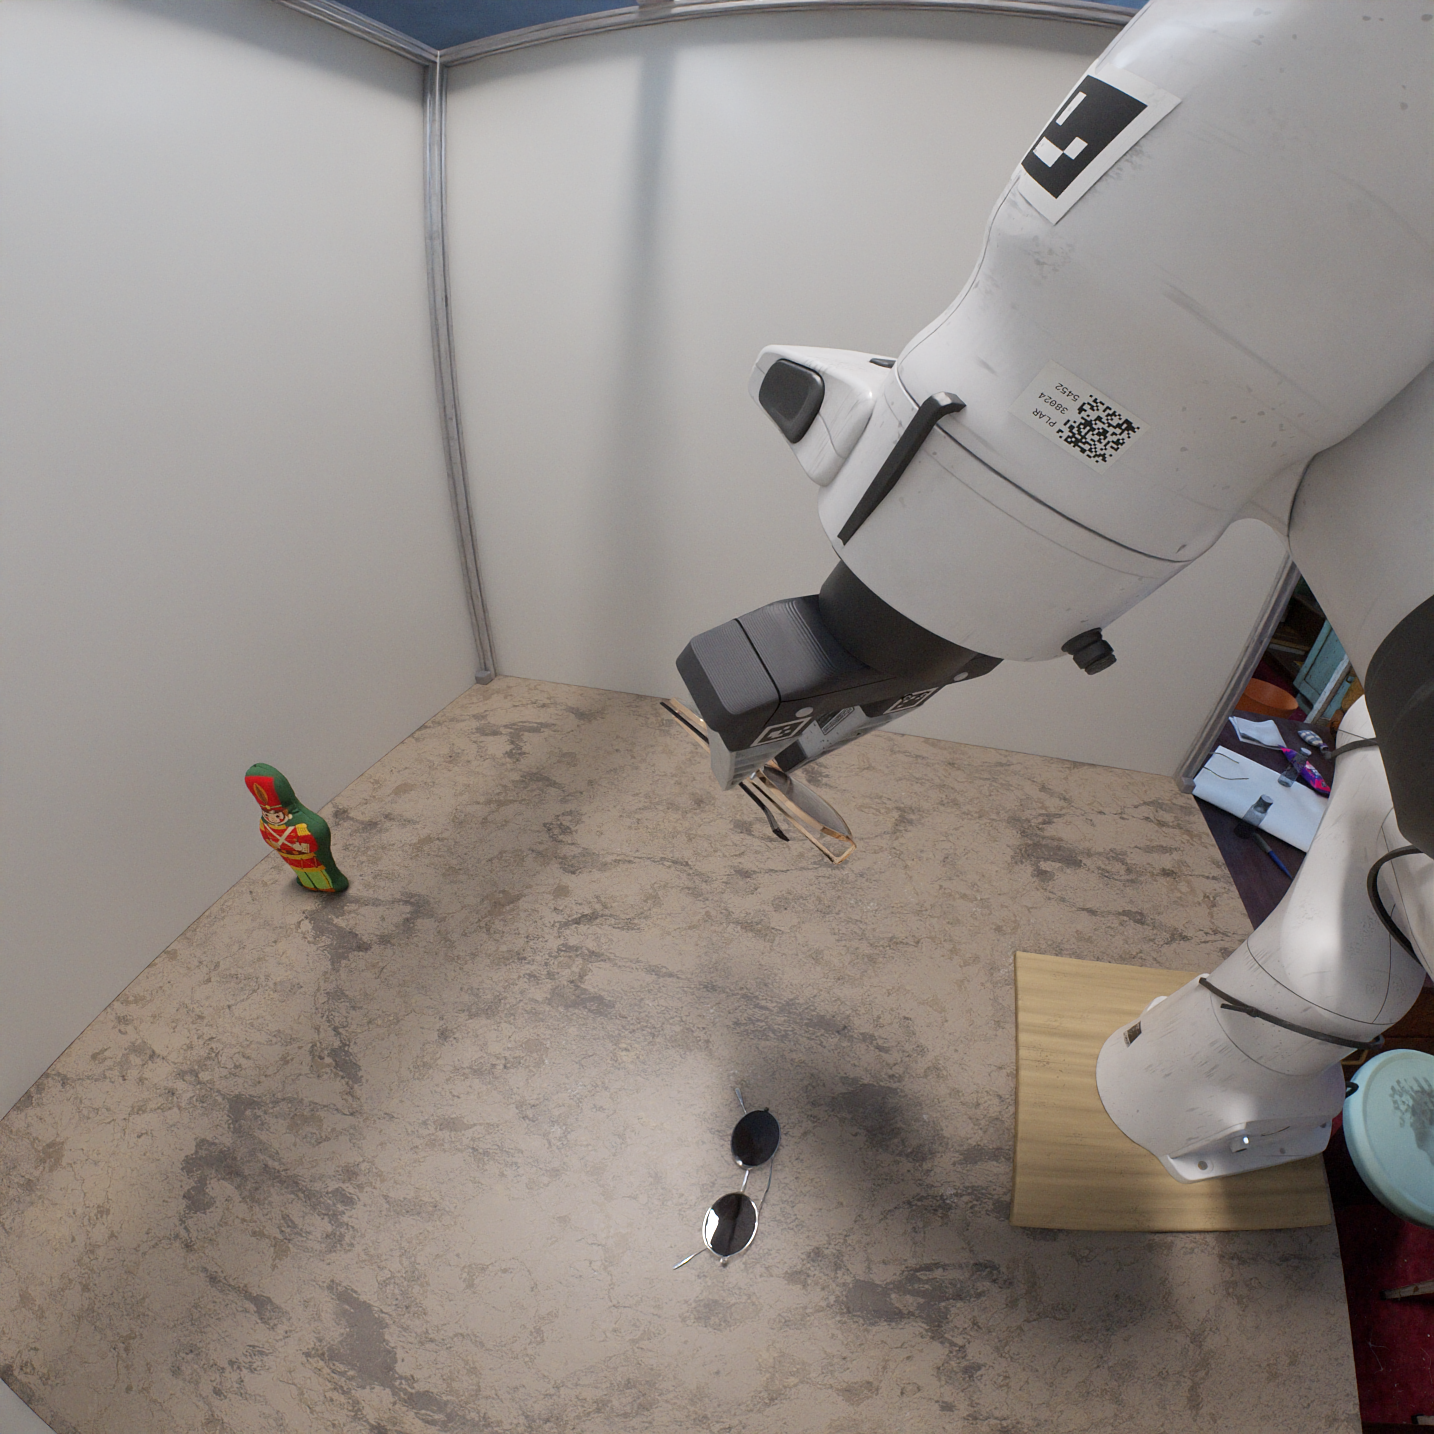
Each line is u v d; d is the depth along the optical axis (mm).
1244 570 588
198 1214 282
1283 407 72
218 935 509
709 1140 385
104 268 275
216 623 501
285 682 600
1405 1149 442
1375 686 90
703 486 715
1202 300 64
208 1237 269
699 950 540
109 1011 412
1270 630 600
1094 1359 220
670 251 547
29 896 349
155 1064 379
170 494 417
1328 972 245
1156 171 55
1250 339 65
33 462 296
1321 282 53
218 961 482
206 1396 169
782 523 720
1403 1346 378
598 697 927
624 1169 363
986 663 226
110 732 415
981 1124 389
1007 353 95
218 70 240
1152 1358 211
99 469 348
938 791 747
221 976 469
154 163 255
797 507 703
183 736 489
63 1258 216
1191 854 640
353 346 544
